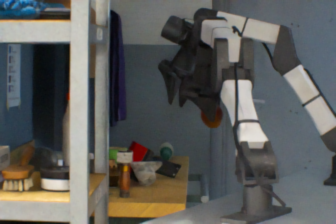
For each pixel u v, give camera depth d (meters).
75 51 1.667
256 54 3.877
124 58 3.784
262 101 3.828
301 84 2.307
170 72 2.396
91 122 3.809
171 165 2.567
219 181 3.910
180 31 2.373
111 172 2.361
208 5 3.756
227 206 1.920
